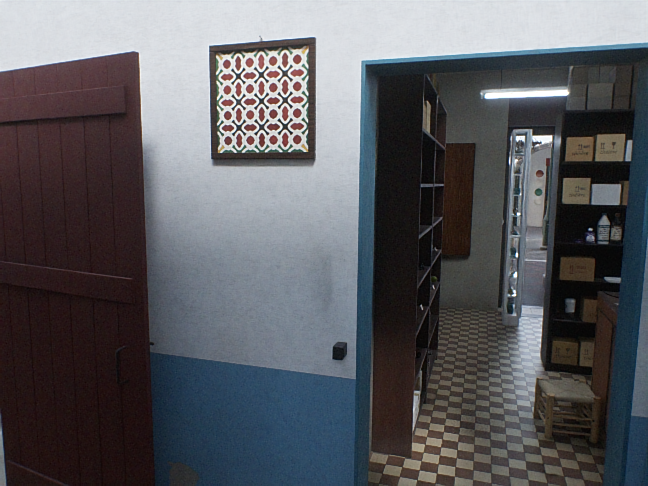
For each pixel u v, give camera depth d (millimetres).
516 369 4444
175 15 1972
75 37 2127
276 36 1856
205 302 2087
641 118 1634
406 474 2826
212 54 1921
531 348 5017
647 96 1583
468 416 3538
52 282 2111
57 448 2248
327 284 1912
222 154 1960
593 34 1546
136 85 1801
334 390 1954
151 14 2004
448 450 3084
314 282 1927
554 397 3208
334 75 1808
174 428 2211
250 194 1965
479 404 3732
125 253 1912
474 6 1639
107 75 1855
